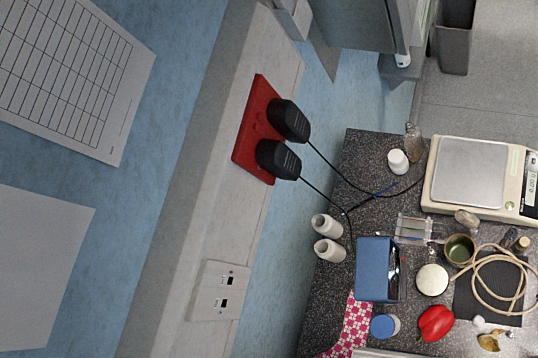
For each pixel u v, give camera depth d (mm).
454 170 682
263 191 479
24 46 247
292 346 731
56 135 272
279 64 474
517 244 681
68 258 293
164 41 352
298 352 694
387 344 697
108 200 320
